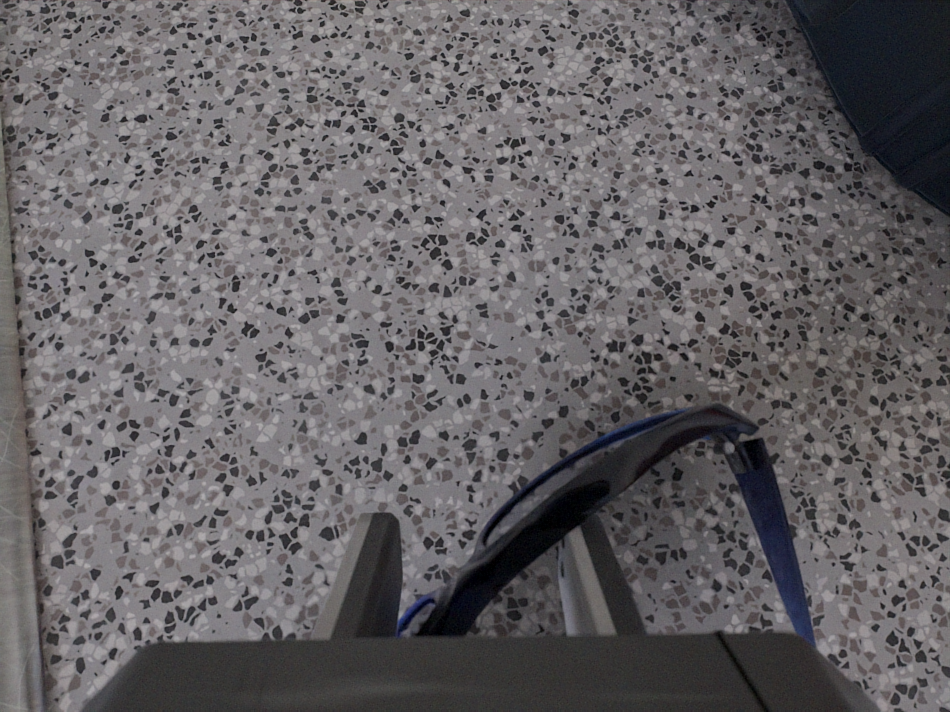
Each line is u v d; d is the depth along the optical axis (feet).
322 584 0.602
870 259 0.716
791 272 0.709
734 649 0.289
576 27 0.794
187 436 0.638
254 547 0.610
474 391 0.659
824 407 0.666
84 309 0.672
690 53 0.788
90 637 0.584
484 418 0.652
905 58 0.665
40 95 0.743
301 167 0.727
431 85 0.763
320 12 0.789
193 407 0.646
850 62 0.714
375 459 0.637
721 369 0.674
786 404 0.666
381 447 0.640
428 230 0.709
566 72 0.775
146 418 0.641
